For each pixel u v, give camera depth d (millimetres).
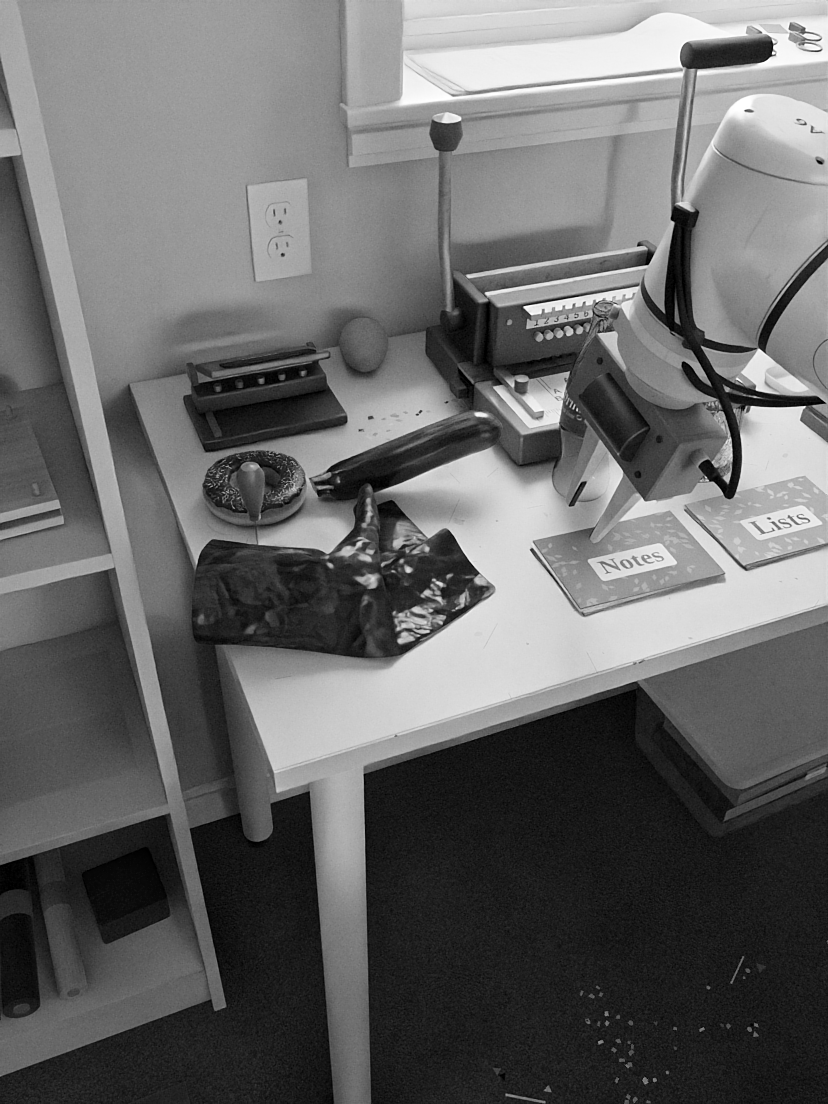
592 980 1553
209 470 1032
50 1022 1369
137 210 1100
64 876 1516
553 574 956
